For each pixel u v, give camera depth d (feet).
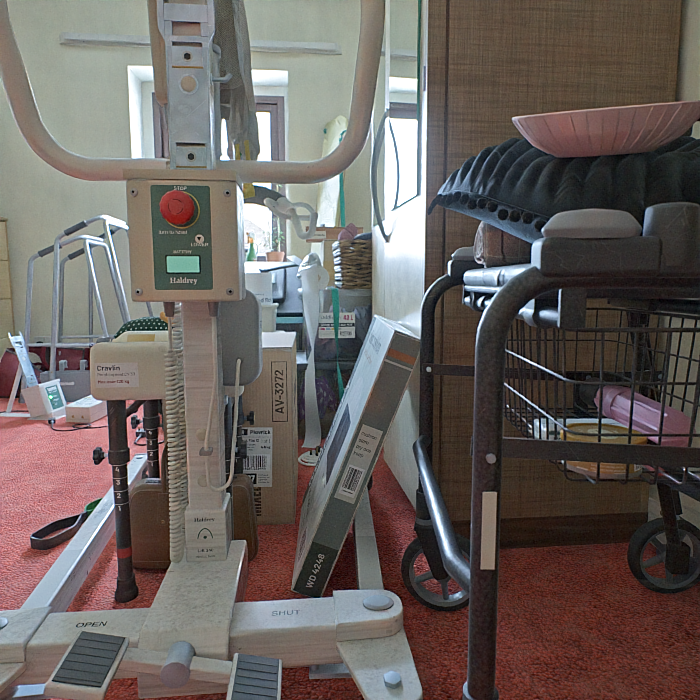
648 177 1.742
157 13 2.410
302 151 10.549
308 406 6.565
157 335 3.381
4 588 3.506
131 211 2.270
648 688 2.635
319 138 10.550
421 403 3.112
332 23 10.323
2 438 6.860
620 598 3.381
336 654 2.302
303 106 10.451
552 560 3.842
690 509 3.734
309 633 2.279
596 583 3.549
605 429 1.961
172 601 2.401
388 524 4.415
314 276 6.551
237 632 2.256
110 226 10.373
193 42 2.440
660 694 2.597
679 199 1.688
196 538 2.719
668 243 1.409
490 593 1.559
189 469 2.695
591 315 3.868
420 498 3.162
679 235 1.399
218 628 2.229
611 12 3.629
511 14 3.568
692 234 1.400
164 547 3.636
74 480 5.406
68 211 10.269
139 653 2.084
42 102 10.003
